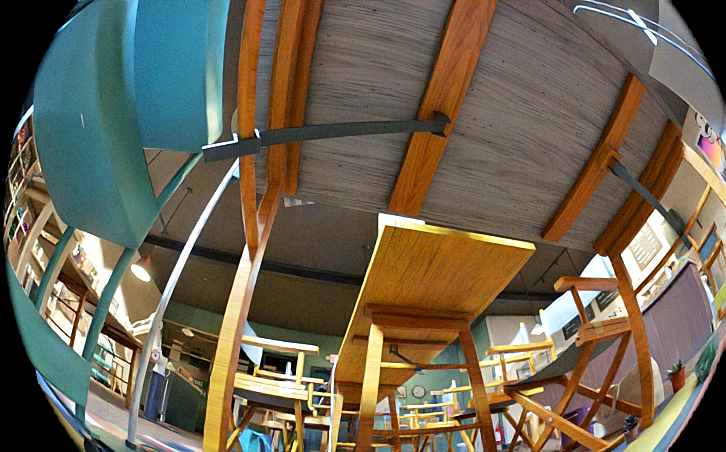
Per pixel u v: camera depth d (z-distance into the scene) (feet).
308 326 19.599
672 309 4.540
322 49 1.434
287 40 1.190
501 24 1.266
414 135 1.757
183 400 10.216
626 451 0.785
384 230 2.518
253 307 18.097
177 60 1.276
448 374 19.899
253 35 0.746
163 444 2.207
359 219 12.515
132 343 5.979
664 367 3.994
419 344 4.045
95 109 0.573
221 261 13.700
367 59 1.485
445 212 2.287
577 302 2.453
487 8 1.156
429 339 4.090
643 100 1.371
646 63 5.999
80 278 3.576
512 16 1.215
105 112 0.629
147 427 3.095
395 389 5.996
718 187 0.771
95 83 0.506
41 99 0.372
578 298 2.468
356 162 1.981
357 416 9.312
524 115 1.678
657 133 1.538
